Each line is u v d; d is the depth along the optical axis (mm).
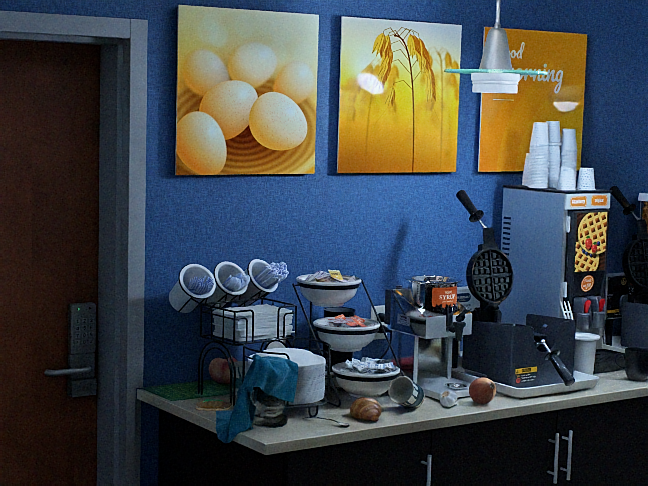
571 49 4743
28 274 3839
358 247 4323
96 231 3949
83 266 3937
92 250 3948
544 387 3915
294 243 4177
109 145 3863
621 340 4598
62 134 3854
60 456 3960
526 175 4591
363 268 4344
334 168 4234
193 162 3907
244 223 4062
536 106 4675
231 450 3615
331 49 4179
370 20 4220
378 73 4261
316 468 3441
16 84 3757
